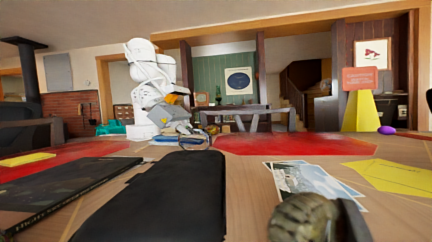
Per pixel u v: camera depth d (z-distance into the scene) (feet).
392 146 1.258
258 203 0.588
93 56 8.326
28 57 7.380
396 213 0.508
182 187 0.558
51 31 6.585
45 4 4.953
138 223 0.388
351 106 3.963
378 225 0.462
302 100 11.193
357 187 0.673
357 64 6.001
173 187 0.561
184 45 6.888
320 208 0.222
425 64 5.232
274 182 0.744
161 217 0.407
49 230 0.493
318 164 0.944
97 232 0.368
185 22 6.294
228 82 7.648
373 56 5.889
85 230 0.379
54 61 8.693
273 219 0.203
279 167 0.908
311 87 15.910
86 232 0.373
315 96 14.106
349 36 6.001
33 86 7.491
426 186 0.646
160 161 0.849
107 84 8.533
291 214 0.200
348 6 5.601
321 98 7.447
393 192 0.620
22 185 0.733
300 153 1.152
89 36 7.144
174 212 0.424
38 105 2.990
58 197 0.615
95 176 0.803
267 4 5.373
